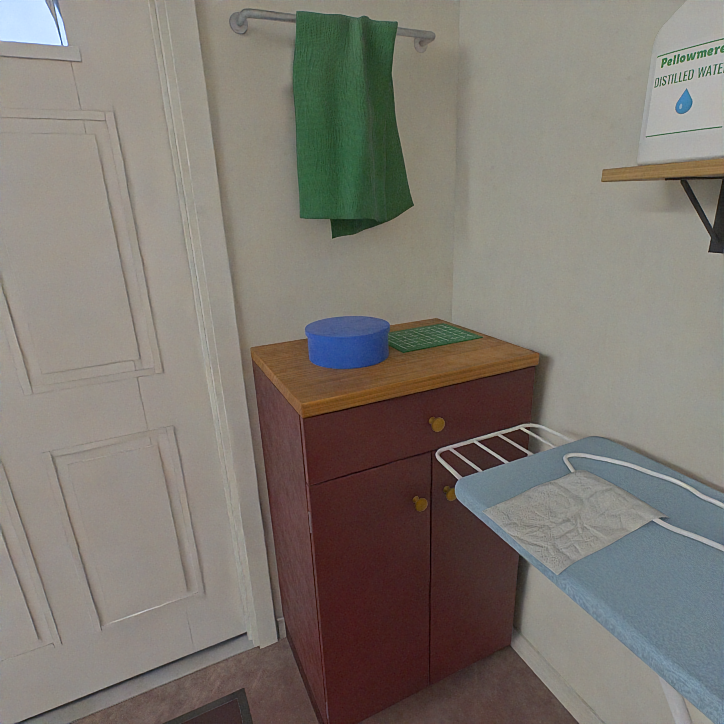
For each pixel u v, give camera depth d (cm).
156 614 140.2
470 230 133.2
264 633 150.4
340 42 103.2
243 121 107.6
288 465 105.6
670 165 65.6
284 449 106.5
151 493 128.7
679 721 65.6
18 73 93.4
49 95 96.4
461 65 124.8
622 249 92.6
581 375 107.0
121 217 107.8
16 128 95.6
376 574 107.7
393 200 126.4
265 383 112.9
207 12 98.9
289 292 123.7
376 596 109.7
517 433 114.7
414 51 119.9
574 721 127.0
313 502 94.6
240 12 96.7
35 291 104.4
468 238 134.6
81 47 96.4
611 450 89.9
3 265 101.0
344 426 92.6
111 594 132.0
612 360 99.0
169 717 132.1
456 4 121.1
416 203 132.2
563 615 126.1
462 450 108.3
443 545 114.7
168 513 132.5
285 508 117.4
